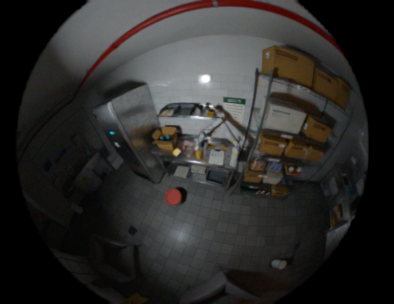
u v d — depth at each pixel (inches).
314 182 53.58
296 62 13.09
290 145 32.12
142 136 60.69
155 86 55.46
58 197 34.50
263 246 36.74
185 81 48.44
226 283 14.21
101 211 63.61
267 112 27.94
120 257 26.32
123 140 48.91
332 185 32.14
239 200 68.33
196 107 55.31
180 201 69.42
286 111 23.29
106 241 27.39
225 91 45.45
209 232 54.12
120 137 49.44
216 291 11.32
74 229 36.15
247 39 24.30
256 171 52.35
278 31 10.64
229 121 55.59
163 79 50.88
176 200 66.71
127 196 78.73
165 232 55.93
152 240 50.64
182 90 52.64
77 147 65.75
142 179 92.96
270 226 46.22
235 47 29.10
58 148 42.65
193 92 51.55
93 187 72.47
